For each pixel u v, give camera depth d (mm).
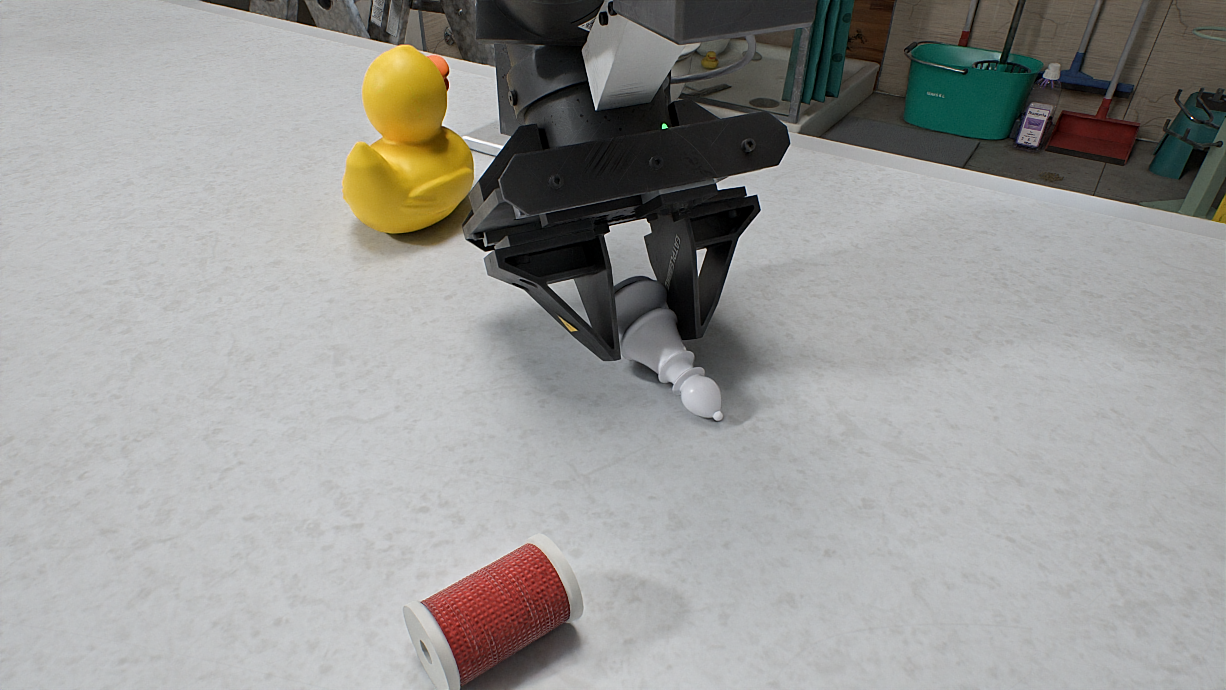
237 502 273
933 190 487
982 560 256
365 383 326
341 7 1468
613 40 255
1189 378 336
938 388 328
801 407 317
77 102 592
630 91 283
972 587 248
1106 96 2859
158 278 391
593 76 282
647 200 295
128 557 253
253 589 244
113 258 407
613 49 257
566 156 270
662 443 299
